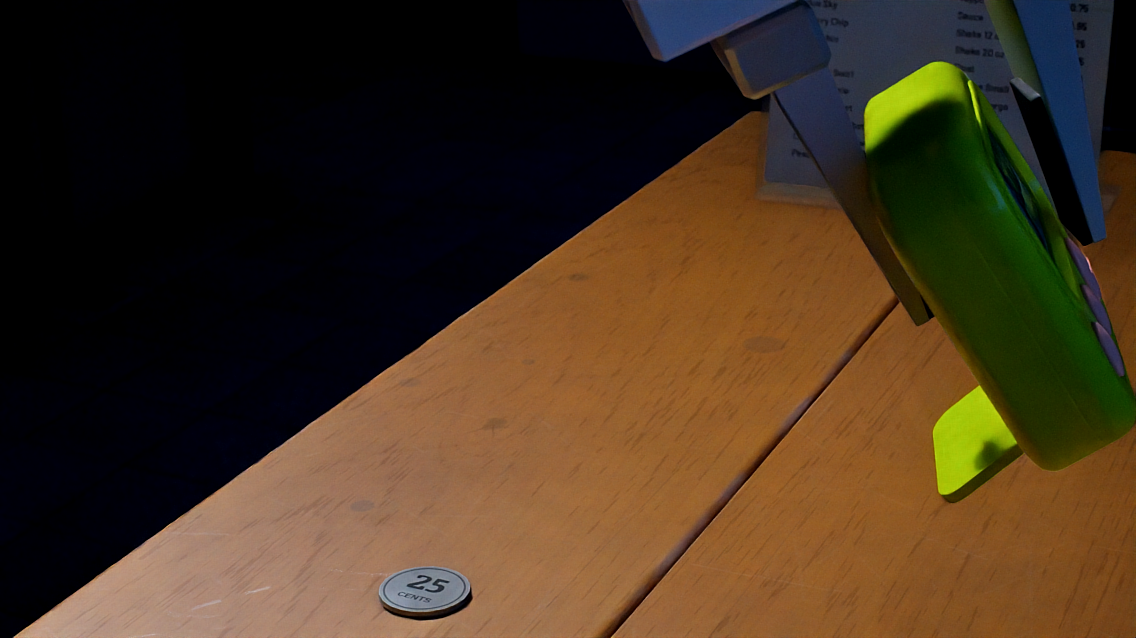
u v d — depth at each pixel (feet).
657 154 13.351
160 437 9.150
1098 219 1.142
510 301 2.277
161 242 11.860
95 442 9.110
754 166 2.762
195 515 1.775
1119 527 1.708
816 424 1.934
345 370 9.876
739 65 1.047
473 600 1.620
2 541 8.165
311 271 11.283
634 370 2.074
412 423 1.959
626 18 15.242
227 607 1.614
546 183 12.777
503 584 1.644
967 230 1.017
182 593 1.637
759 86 1.052
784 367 2.073
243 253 11.614
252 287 11.059
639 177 12.858
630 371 2.072
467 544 1.713
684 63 15.160
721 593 1.621
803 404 1.986
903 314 2.210
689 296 2.279
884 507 1.760
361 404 2.006
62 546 8.118
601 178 12.855
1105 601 1.586
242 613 1.604
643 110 14.436
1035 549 1.676
